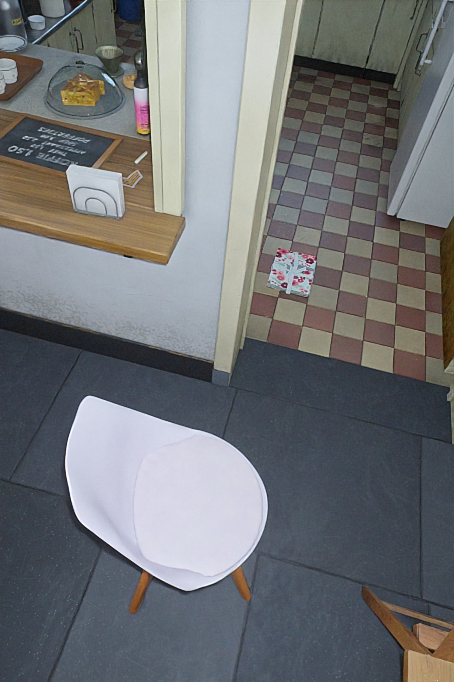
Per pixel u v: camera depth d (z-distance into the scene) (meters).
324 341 2.409
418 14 3.738
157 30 1.087
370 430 2.126
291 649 1.605
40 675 1.512
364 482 1.977
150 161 1.635
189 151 1.349
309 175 3.292
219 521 1.392
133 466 1.479
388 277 2.728
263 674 1.557
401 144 3.097
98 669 1.532
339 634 1.642
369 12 3.795
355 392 2.239
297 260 2.698
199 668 1.554
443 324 2.499
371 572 1.770
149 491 1.426
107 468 1.312
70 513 1.811
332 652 1.609
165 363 2.174
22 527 1.768
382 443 2.092
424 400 2.243
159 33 1.088
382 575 1.766
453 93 2.412
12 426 2.003
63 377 2.165
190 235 1.581
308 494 1.928
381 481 1.986
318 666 1.583
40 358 2.216
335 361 2.339
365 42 3.953
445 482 2.005
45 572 1.685
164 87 1.178
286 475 1.968
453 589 1.758
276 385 2.228
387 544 1.835
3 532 1.753
